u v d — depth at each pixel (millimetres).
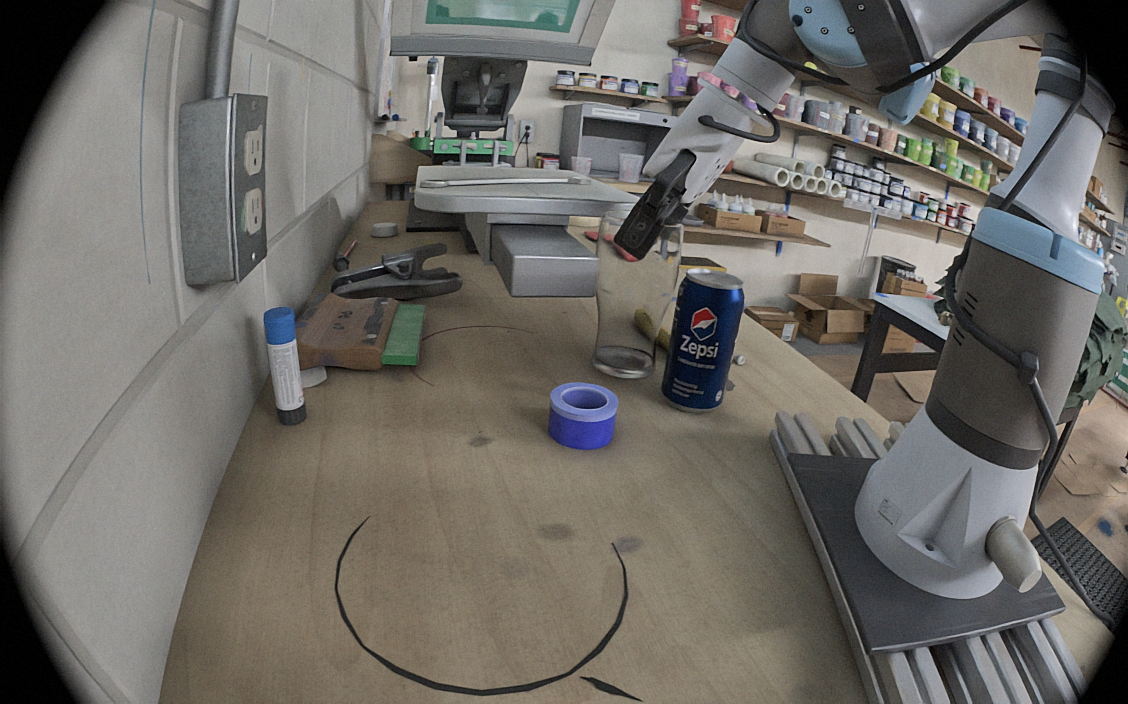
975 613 220
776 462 424
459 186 567
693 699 224
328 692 201
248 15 289
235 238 267
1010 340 202
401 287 658
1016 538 202
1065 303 175
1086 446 2353
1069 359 185
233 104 231
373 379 485
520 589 284
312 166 637
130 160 177
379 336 508
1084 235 4688
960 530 230
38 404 117
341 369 496
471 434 422
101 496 159
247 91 333
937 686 186
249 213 282
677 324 467
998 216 201
